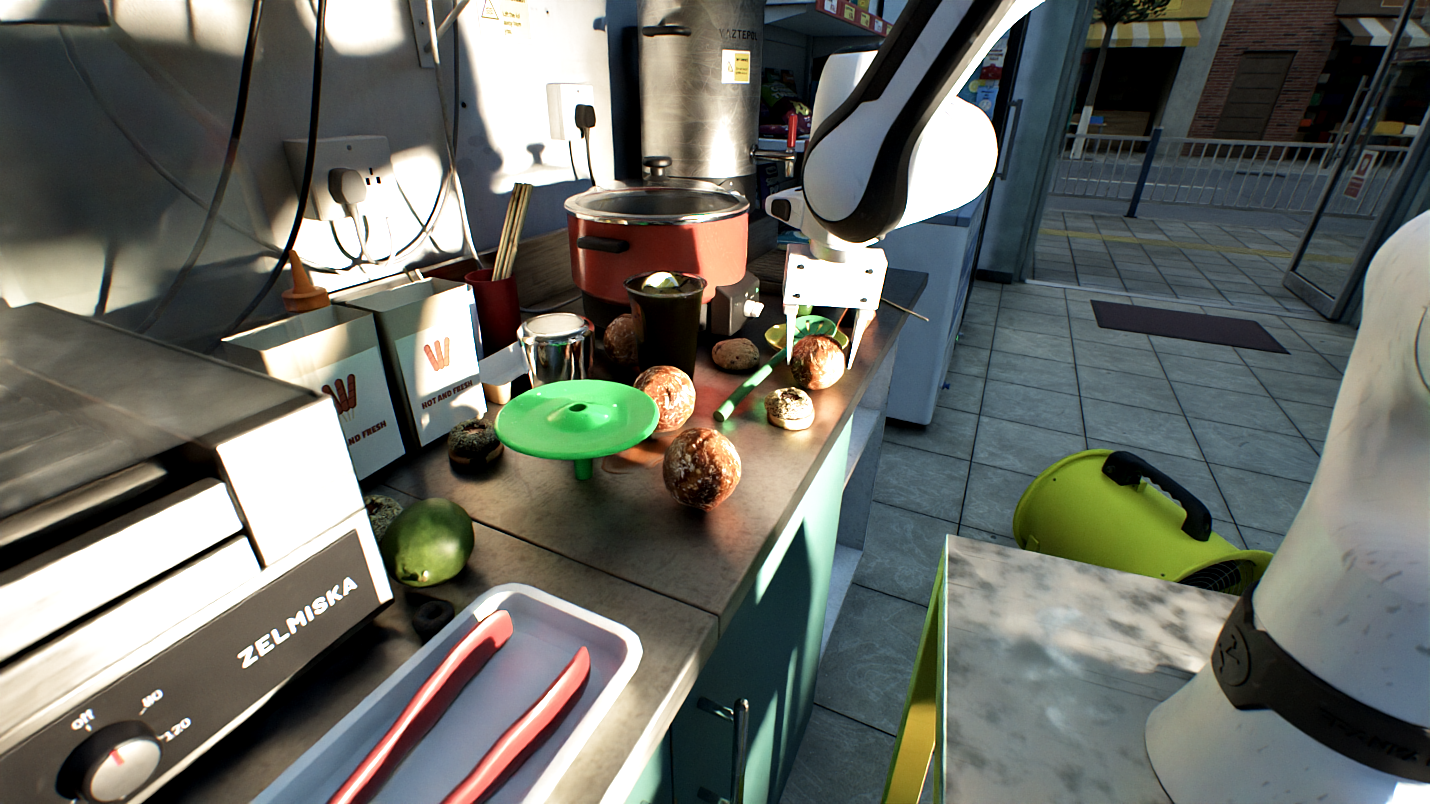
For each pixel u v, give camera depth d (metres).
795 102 1.556
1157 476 1.324
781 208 0.657
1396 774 0.312
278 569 0.337
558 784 0.326
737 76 1.057
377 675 0.384
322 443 0.345
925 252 2.085
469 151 0.885
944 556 0.627
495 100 0.908
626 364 0.790
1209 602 0.563
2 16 0.257
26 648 0.274
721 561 0.486
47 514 0.273
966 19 0.369
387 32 0.736
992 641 0.518
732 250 0.857
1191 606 0.558
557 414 0.551
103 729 0.273
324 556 0.359
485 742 0.346
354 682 0.379
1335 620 0.317
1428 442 0.308
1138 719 0.455
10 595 0.238
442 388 0.619
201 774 0.327
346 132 0.717
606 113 1.154
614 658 0.393
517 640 0.411
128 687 0.281
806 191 0.493
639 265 0.807
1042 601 0.560
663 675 0.390
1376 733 0.310
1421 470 0.308
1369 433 0.321
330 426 0.347
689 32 0.997
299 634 0.354
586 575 0.469
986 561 0.607
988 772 0.417
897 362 2.287
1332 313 3.689
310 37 0.660
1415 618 0.289
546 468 0.598
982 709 0.460
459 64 0.838
